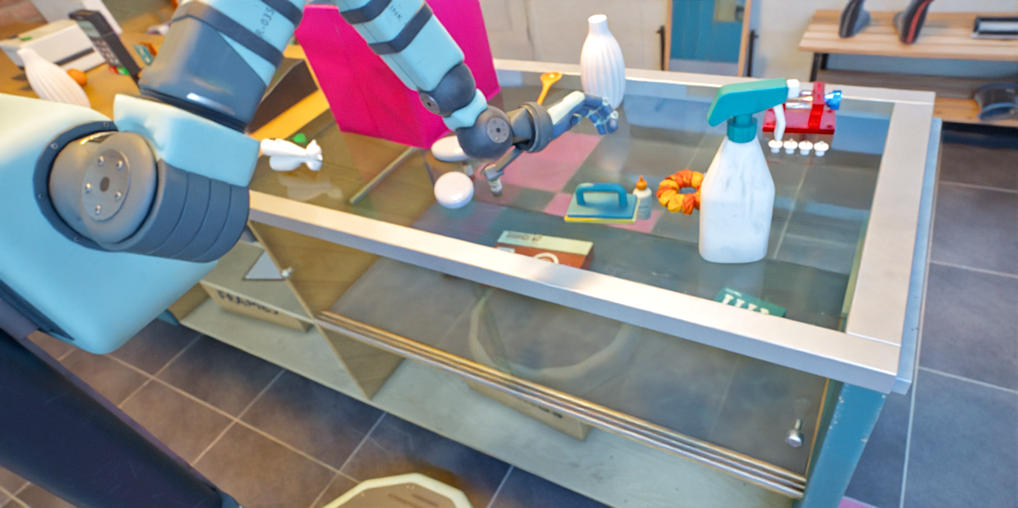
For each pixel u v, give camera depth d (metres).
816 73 2.407
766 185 0.719
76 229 0.498
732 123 0.680
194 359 2.207
